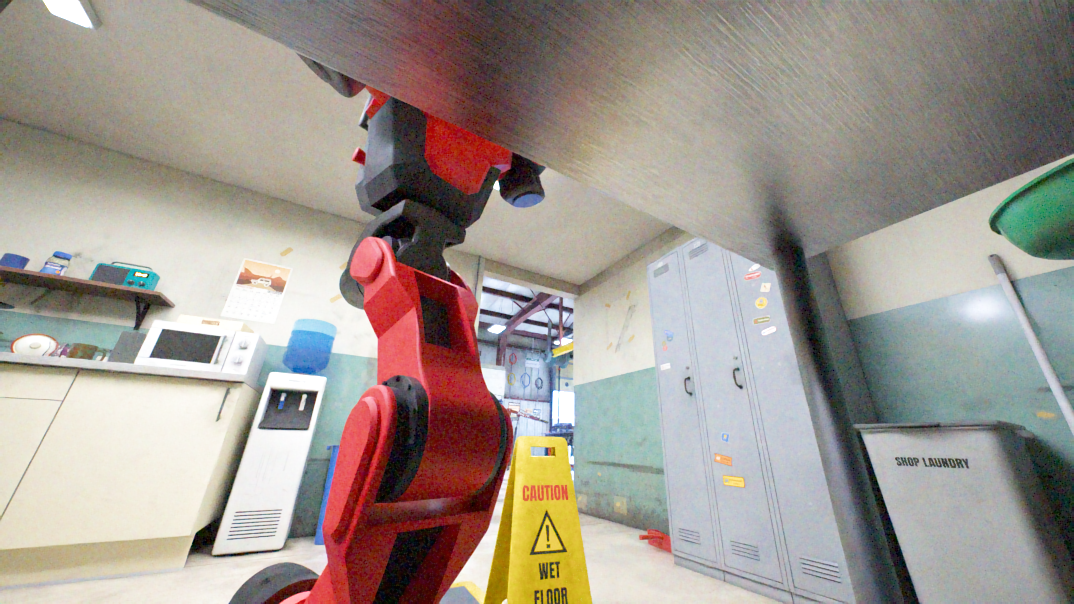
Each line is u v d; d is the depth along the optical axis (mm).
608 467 3115
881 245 1749
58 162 2216
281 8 237
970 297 1454
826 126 314
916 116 303
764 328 1706
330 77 617
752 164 357
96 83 1925
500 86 285
